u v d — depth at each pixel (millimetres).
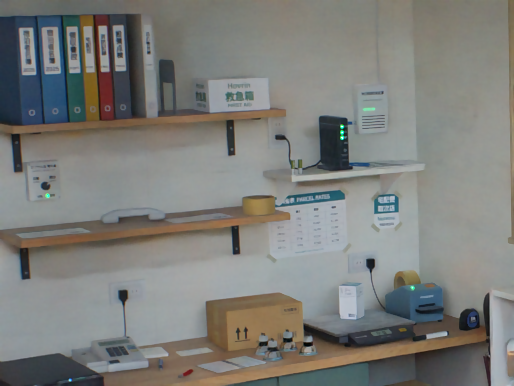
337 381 4686
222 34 4867
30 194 4560
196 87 4743
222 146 4921
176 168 4842
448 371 5243
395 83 5251
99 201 4715
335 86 5122
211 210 4887
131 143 4747
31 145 4571
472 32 4949
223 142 4921
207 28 4836
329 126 4989
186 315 4932
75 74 4359
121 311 4805
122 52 4431
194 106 4777
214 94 4661
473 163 5033
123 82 4445
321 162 5068
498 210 4939
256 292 5062
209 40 4845
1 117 4466
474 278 5109
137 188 4778
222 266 4980
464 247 5140
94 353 4619
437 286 5132
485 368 4903
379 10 5176
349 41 5128
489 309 4848
